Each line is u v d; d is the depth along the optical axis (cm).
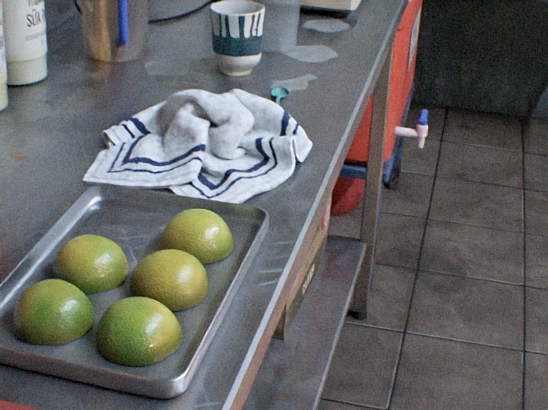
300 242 90.1
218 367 71.8
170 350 72.1
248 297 80.7
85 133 111.4
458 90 346.0
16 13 119.6
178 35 147.1
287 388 164.3
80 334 73.7
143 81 127.8
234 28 125.5
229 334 75.7
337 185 262.5
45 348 72.4
